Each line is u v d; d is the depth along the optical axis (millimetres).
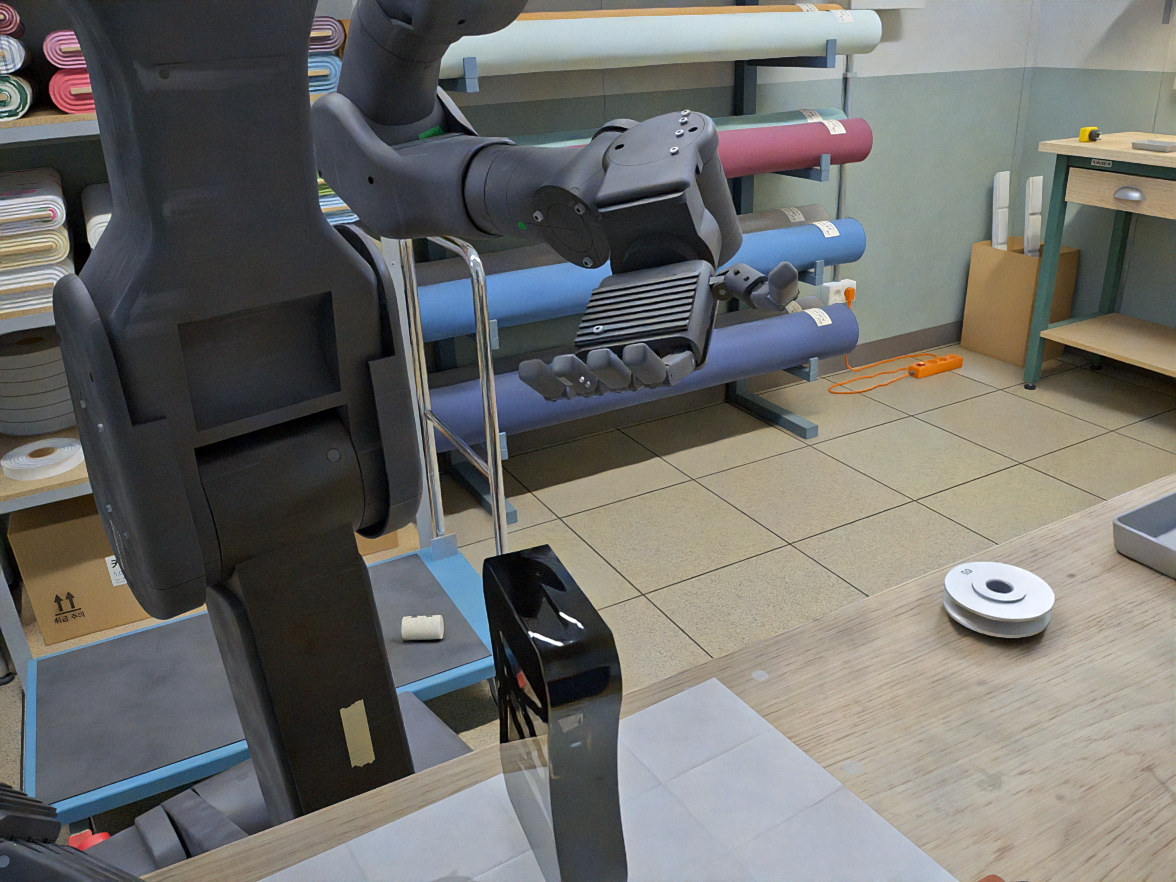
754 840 435
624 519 2538
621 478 2767
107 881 331
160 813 1090
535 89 2585
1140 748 477
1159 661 540
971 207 3569
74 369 626
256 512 674
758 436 3005
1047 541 670
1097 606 594
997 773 467
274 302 633
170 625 1894
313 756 749
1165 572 619
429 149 826
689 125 639
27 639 1945
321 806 760
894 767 474
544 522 2541
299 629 725
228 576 696
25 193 1686
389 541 2233
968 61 3308
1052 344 3530
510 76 2539
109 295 588
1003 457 2794
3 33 1473
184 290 590
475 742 1763
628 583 2248
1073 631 571
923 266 3553
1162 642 557
